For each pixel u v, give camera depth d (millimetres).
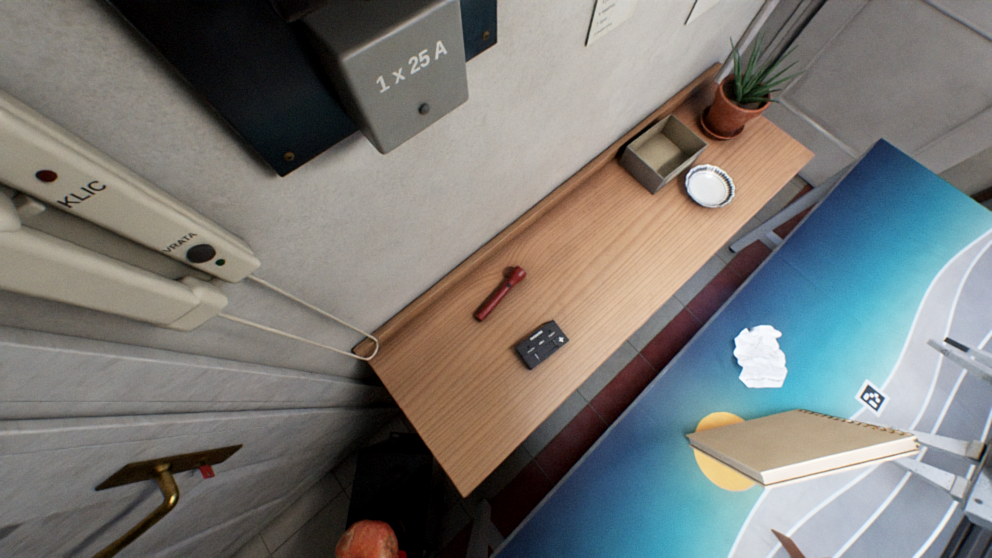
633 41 607
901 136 1505
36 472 350
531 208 870
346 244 479
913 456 801
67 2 179
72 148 205
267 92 258
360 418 1126
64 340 299
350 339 717
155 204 245
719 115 938
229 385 501
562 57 501
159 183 268
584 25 481
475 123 477
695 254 885
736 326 897
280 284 448
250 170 310
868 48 1429
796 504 768
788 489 778
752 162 977
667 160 975
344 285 552
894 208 1013
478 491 1427
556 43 469
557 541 743
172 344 398
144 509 569
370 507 1112
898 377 858
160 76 224
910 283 938
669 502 768
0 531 388
